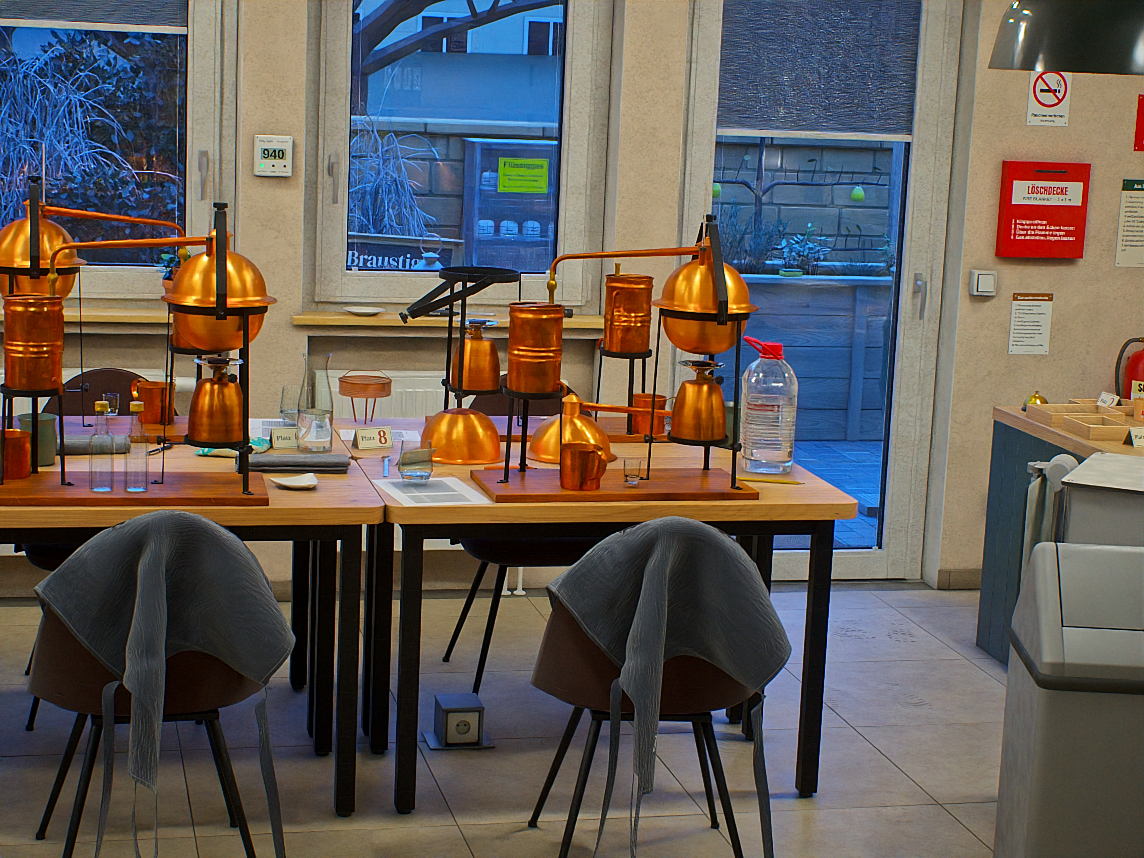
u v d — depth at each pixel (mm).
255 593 4179
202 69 6579
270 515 4729
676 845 4868
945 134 7208
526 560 5739
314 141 6718
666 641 4378
